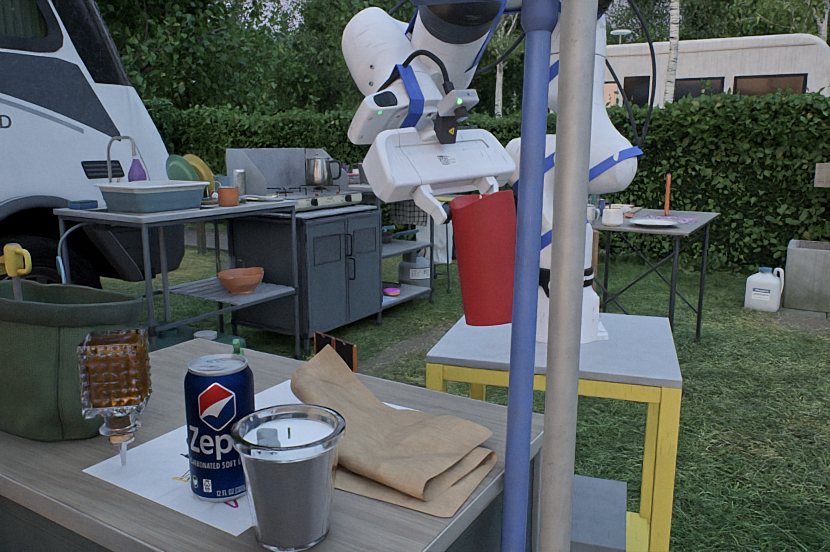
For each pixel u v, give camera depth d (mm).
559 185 484
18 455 680
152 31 11761
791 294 4268
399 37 853
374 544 533
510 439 634
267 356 995
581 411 2657
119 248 3084
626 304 4368
